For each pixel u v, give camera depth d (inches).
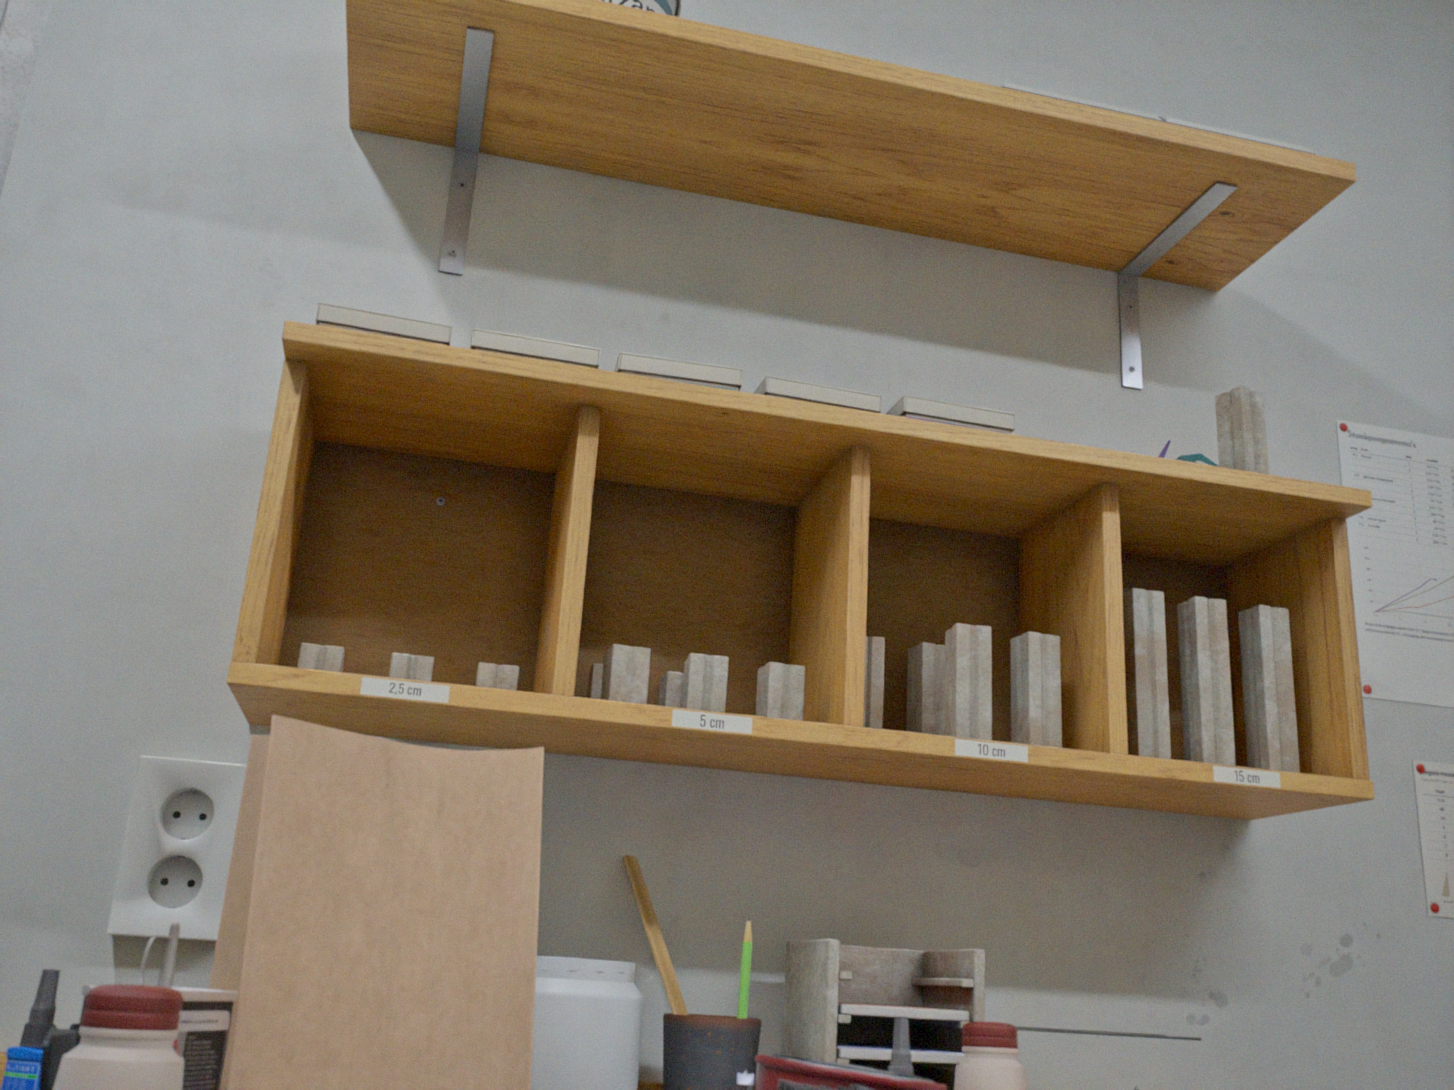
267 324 46.42
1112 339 54.80
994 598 49.84
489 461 46.39
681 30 43.60
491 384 40.32
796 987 41.64
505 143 49.60
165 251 46.30
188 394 45.06
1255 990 48.09
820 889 45.36
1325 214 59.51
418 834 29.65
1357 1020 48.70
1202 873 48.91
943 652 46.18
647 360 42.66
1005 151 48.31
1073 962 46.76
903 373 51.96
